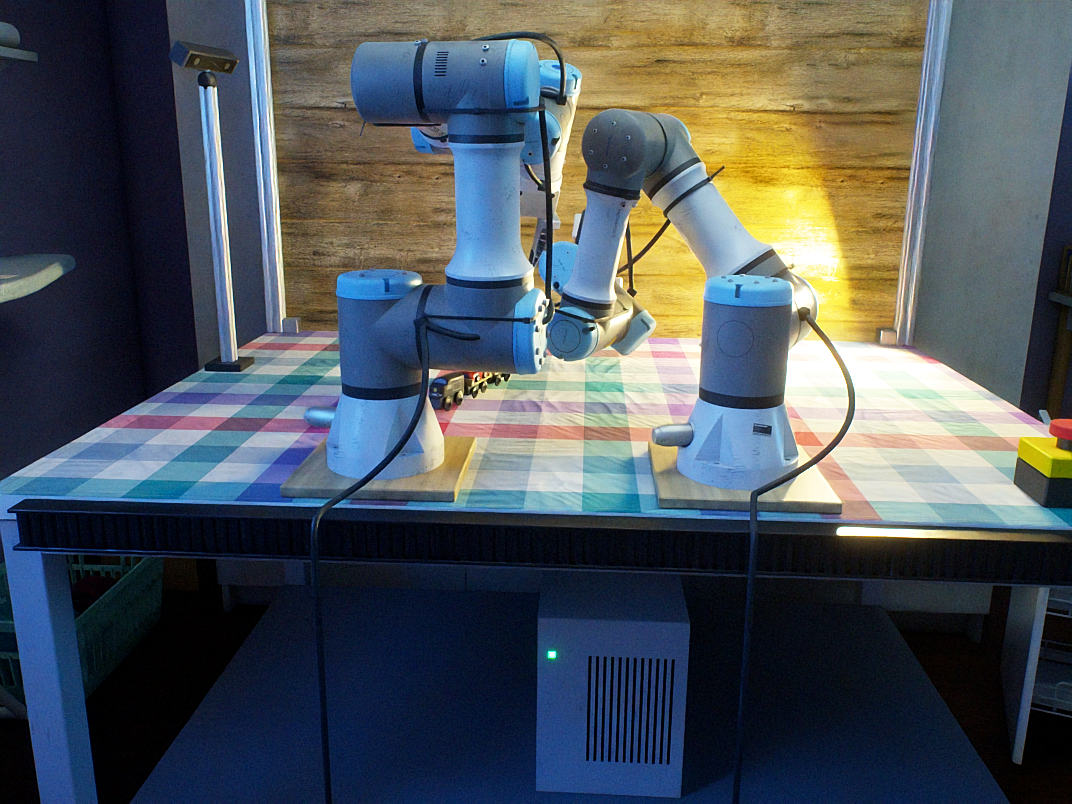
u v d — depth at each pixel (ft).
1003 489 3.134
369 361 3.014
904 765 4.303
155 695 6.090
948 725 4.608
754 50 5.202
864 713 4.698
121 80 8.120
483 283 2.860
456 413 3.978
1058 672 5.615
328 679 4.951
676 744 3.998
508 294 2.886
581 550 2.832
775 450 2.993
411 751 4.365
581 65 5.275
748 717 4.653
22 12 6.825
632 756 4.024
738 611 5.727
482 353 2.940
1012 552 2.764
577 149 5.394
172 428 3.727
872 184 5.349
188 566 7.471
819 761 4.324
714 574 2.969
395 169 5.483
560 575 4.272
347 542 2.870
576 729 4.008
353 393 3.070
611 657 3.908
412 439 3.094
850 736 4.511
